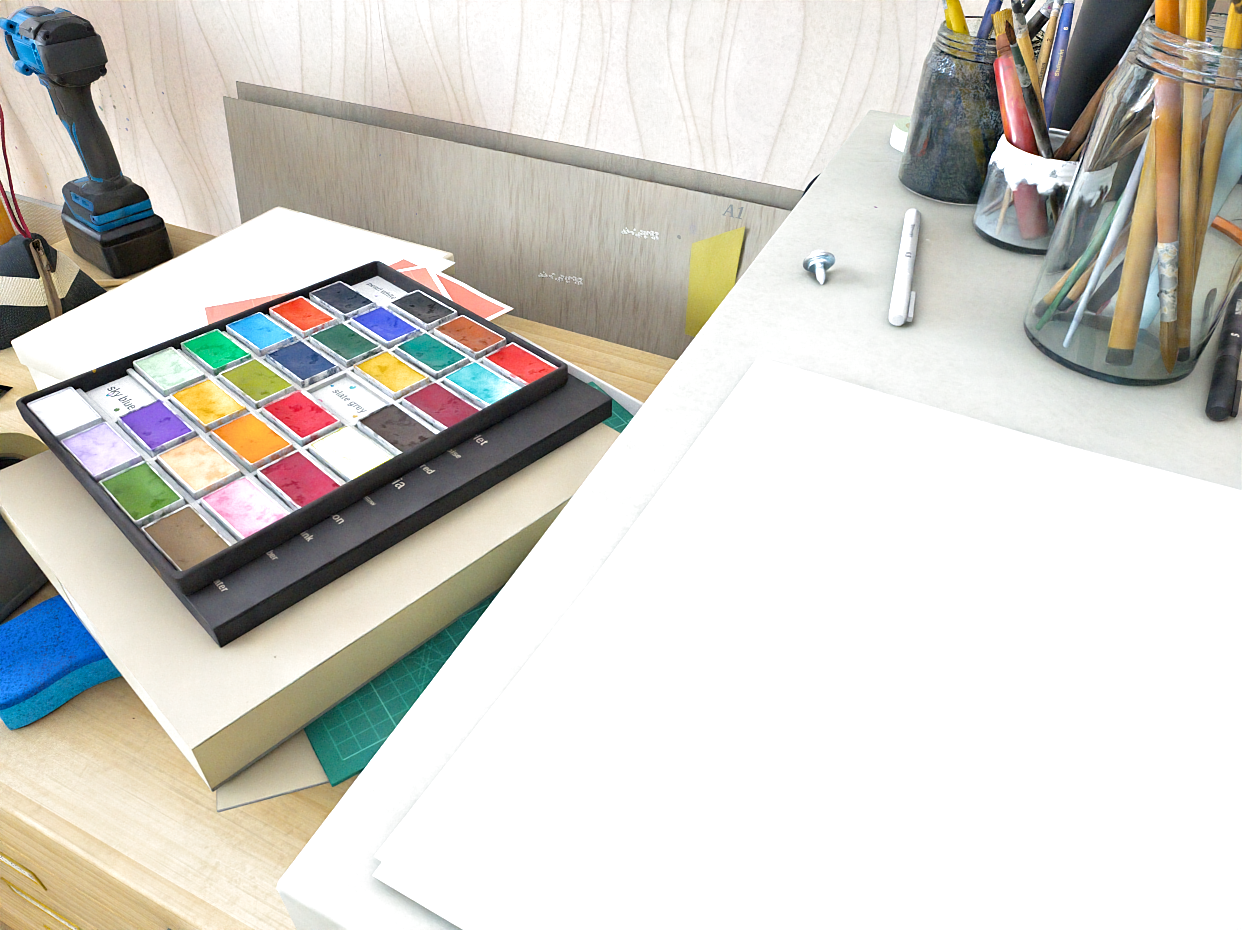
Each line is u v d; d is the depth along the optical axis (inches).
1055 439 16.09
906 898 9.45
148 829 19.08
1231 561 13.54
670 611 12.49
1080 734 11.08
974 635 12.29
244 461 20.36
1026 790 10.47
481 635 12.27
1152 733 11.11
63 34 32.18
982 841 9.96
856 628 12.33
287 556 18.61
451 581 19.20
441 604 19.31
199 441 20.85
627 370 33.40
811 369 17.65
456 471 20.89
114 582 18.72
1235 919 9.33
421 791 10.44
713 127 33.93
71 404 21.96
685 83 33.41
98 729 20.95
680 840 9.89
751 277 20.59
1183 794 10.46
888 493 14.56
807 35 30.61
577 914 9.24
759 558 13.34
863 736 10.99
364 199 41.39
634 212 36.01
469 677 11.72
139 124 47.19
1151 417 16.70
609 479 14.90
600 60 34.31
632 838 9.90
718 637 12.15
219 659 17.24
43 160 52.44
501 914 9.21
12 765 20.14
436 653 19.30
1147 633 12.39
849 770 10.62
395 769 10.65
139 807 19.47
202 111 44.71
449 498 20.41
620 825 10.01
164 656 17.26
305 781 17.01
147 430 21.28
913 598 12.79
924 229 22.90
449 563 19.40
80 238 37.84
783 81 31.85
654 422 16.16
